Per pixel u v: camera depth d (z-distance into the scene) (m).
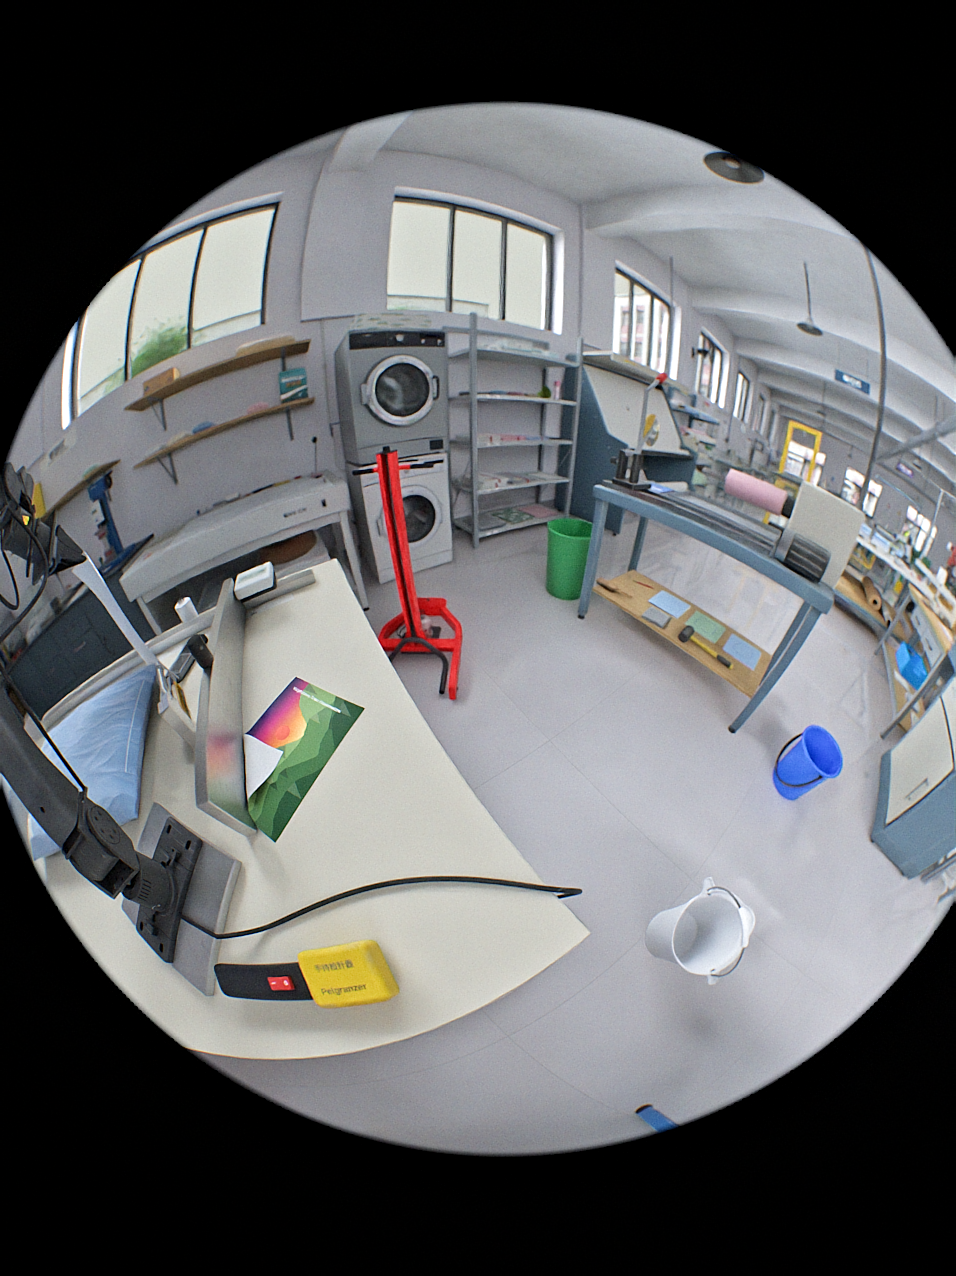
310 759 0.313
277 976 0.098
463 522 2.777
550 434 2.924
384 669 0.436
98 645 0.784
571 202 1.030
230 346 0.916
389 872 0.228
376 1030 0.093
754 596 2.185
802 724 1.168
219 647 0.342
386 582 2.161
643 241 1.543
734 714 1.275
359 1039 0.079
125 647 0.957
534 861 0.844
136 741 0.227
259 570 0.534
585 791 1.042
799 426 1.703
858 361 1.422
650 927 0.606
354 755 0.326
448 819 0.277
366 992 0.111
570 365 2.076
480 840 0.261
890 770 0.672
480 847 0.256
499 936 0.187
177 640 0.451
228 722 0.289
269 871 0.199
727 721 1.247
